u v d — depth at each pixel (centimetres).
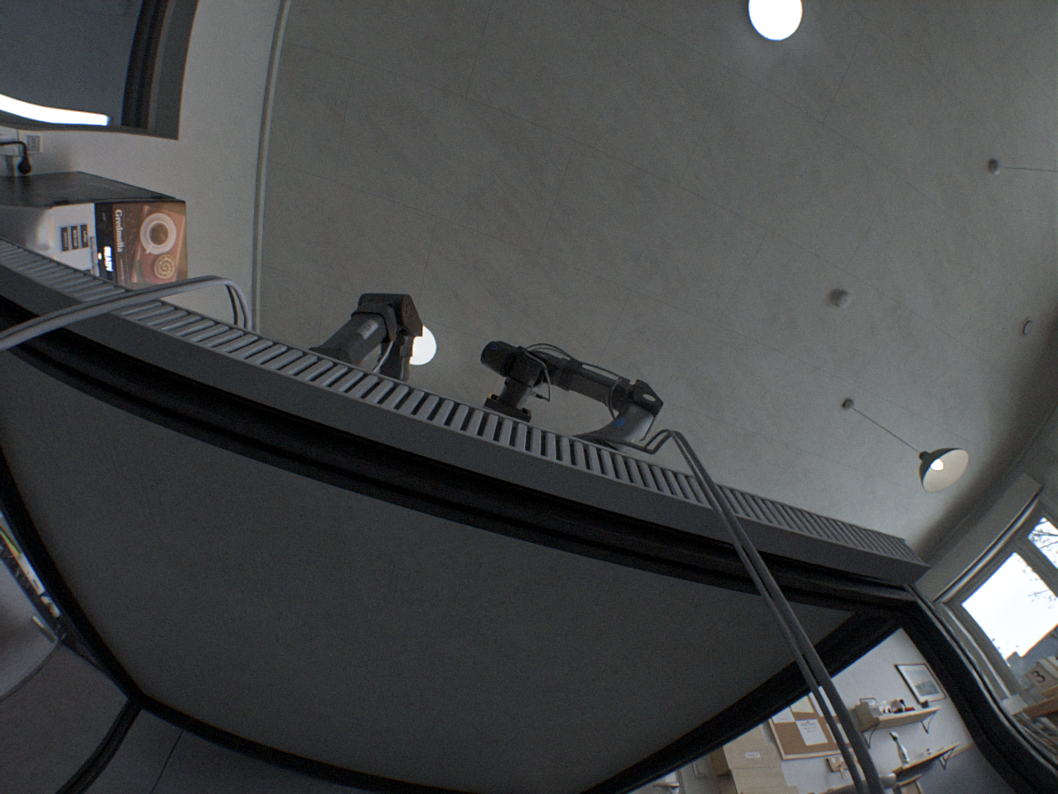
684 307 206.8
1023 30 120.9
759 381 227.6
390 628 39.2
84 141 85.2
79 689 61.3
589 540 27.9
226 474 29.1
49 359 21.2
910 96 150.7
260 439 23.1
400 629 39.2
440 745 58.1
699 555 27.7
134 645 49.1
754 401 234.3
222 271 174.3
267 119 161.6
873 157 166.5
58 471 30.4
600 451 29.2
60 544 37.1
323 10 142.7
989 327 205.4
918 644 29.8
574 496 26.4
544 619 37.5
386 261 197.4
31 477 31.4
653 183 177.9
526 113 164.8
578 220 186.8
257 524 31.8
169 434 27.3
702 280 199.6
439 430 23.9
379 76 157.1
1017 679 184.4
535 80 158.3
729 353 219.2
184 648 46.4
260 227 186.6
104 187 78.8
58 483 31.3
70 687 59.9
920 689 227.6
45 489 32.1
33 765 47.2
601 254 194.5
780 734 177.5
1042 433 239.2
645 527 29.0
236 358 21.8
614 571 33.6
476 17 146.3
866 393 230.3
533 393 72.3
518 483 25.9
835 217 181.5
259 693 51.9
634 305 206.9
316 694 49.8
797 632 14.8
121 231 76.0
